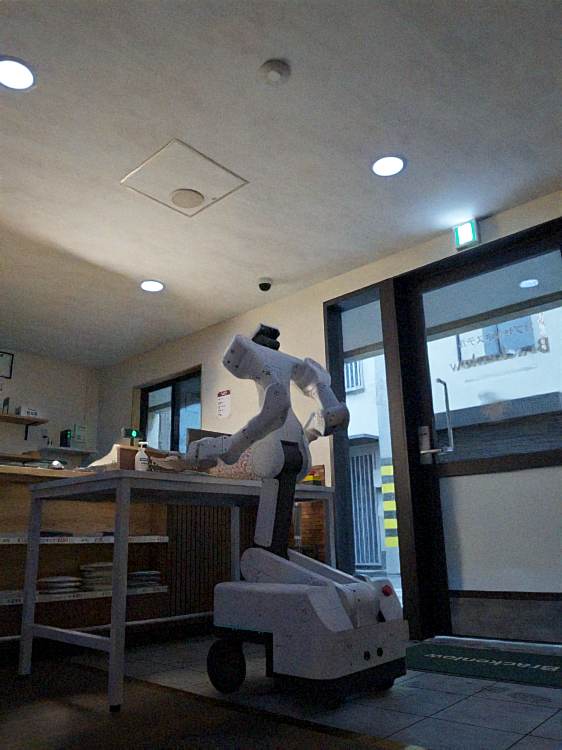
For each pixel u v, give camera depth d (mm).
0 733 1634
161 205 3032
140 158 2651
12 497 2866
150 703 1952
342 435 3748
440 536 3176
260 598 1992
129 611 3025
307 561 2276
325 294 3946
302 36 2015
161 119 2406
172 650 2905
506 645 2781
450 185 2910
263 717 1771
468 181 2878
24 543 2695
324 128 2485
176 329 4808
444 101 2336
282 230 3309
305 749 1488
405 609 3105
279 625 1912
